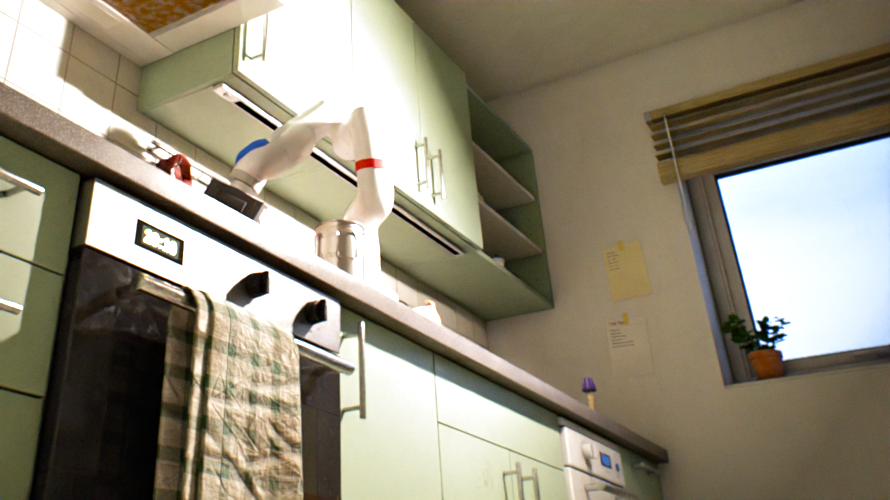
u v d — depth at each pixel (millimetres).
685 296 3228
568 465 2336
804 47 3389
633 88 3717
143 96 2226
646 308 3287
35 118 1118
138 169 1248
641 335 3252
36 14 2031
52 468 1003
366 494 1544
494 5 3495
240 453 1155
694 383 3082
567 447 2356
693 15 3552
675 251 3320
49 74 2008
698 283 3223
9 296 1054
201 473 1085
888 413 2738
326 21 2518
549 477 2230
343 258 1741
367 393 1644
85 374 1081
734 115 3377
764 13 3540
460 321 3419
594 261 3478
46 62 2012
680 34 3660
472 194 3044
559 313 3464
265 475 1183
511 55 3785
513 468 2070
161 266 1250
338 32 2561
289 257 1494
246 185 1977
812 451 2804
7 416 1003
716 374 3056
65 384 1052
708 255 3443
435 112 2988
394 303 1749
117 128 2141
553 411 2387
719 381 3041
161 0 2055
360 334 1608
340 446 1479
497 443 2039
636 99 3686
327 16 2533
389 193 1941
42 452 1038
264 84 2143
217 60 2125
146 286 1130
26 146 1147
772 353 3018
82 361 1084
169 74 2206
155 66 2254
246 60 2108
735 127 3366
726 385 3024
